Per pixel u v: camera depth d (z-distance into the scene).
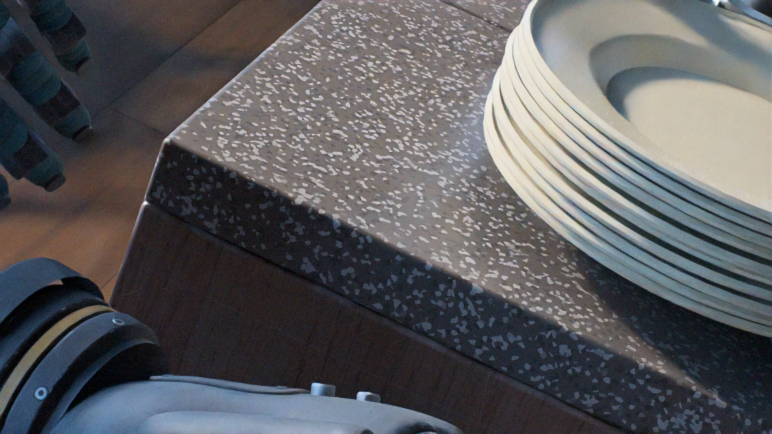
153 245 0.787
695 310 0.751
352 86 0.864
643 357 0.750
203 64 2.833
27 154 0.694
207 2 3.018
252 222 0.769
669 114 0.823
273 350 0.789
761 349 0.787
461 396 0.772
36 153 0.695
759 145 0.828
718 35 0.889
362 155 0.812
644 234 0.758
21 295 0.506
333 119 0.831
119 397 0.491
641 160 0.750
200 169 0.767
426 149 0.837
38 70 0.689
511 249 0.787
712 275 0.741
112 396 0.492
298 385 0.792
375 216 0.771
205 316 0.792
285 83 0.844
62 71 2.670
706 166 0.791
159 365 0.527
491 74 0.927
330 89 0.854
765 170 0.808
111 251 2.331
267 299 0.781
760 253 0.738
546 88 0.770
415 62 0.909
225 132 0.788
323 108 0.836
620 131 0.754
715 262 0.741
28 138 0.694
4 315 0.501
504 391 0.766
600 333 0.754
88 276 2.270
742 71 0.880
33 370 0.498
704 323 0.790
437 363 0.770
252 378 0.797
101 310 0.516
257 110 0.814
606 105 0.781
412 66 0.904
